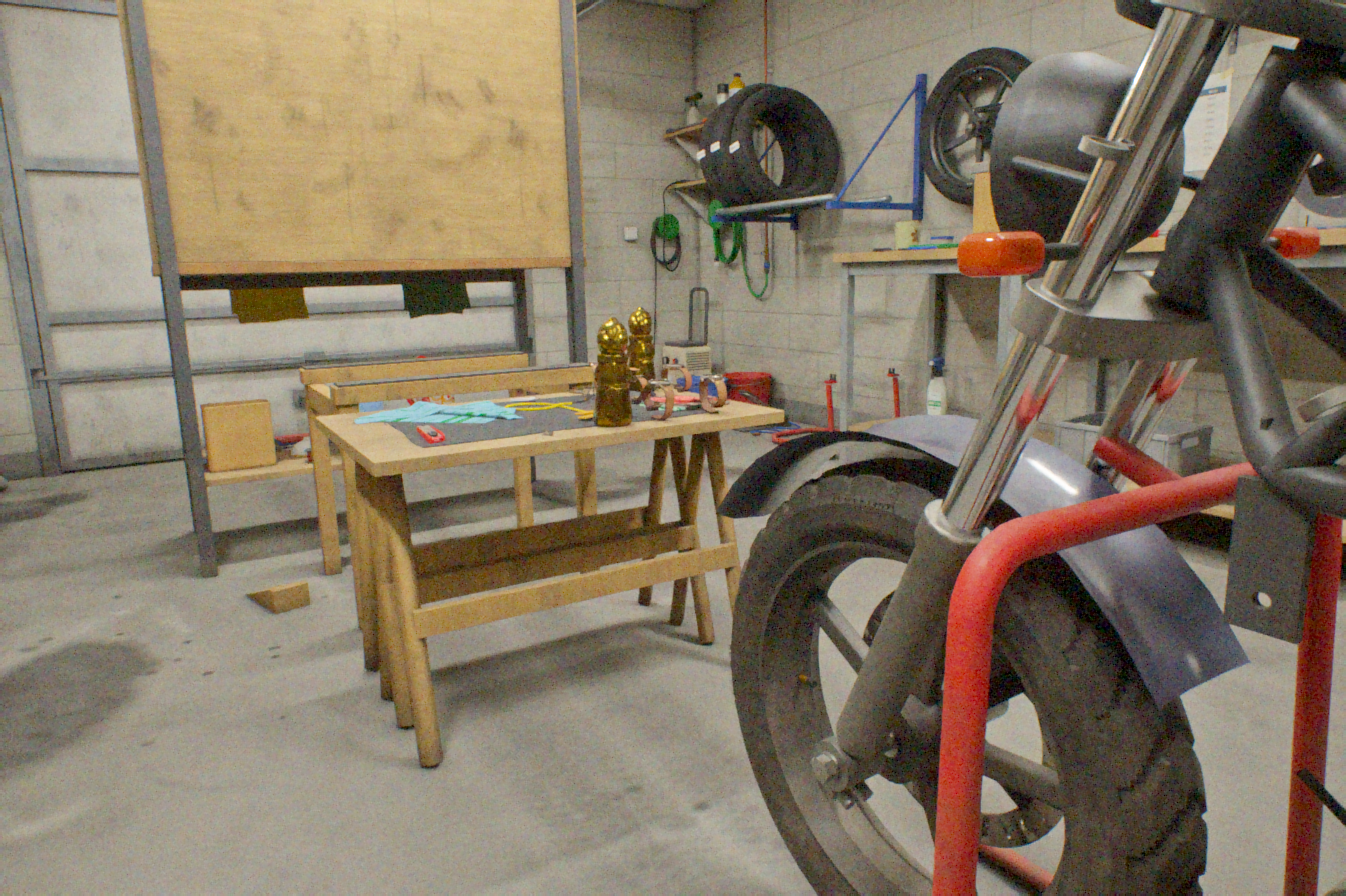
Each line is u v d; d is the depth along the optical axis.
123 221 4.004
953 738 0.566
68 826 1.382
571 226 2.954
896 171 4.044
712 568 1.826
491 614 1.584
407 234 2.699
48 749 1.615
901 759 0.920
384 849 1.307
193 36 2.338
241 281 2.971
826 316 4.583
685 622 2.128
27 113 3.769
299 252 2.551
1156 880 0.698
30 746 1.627
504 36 2.760
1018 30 3.413
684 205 5.454
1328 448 0.466
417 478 3.743
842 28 4.232
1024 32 3.391
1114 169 0.566
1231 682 1.757
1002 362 2.983
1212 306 0.582
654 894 1.198
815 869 1.055
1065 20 3.240
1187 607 0.731
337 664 1.943
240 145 2.432
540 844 1.310
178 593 2.417
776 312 4.945
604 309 5.279
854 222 4.321
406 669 1.522
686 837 1.317
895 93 3.992
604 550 1.870
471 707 1.733
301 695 1.801
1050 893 0.805
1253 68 2.723
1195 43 0.520
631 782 1.463
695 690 1.780
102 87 3.889
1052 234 0.676
